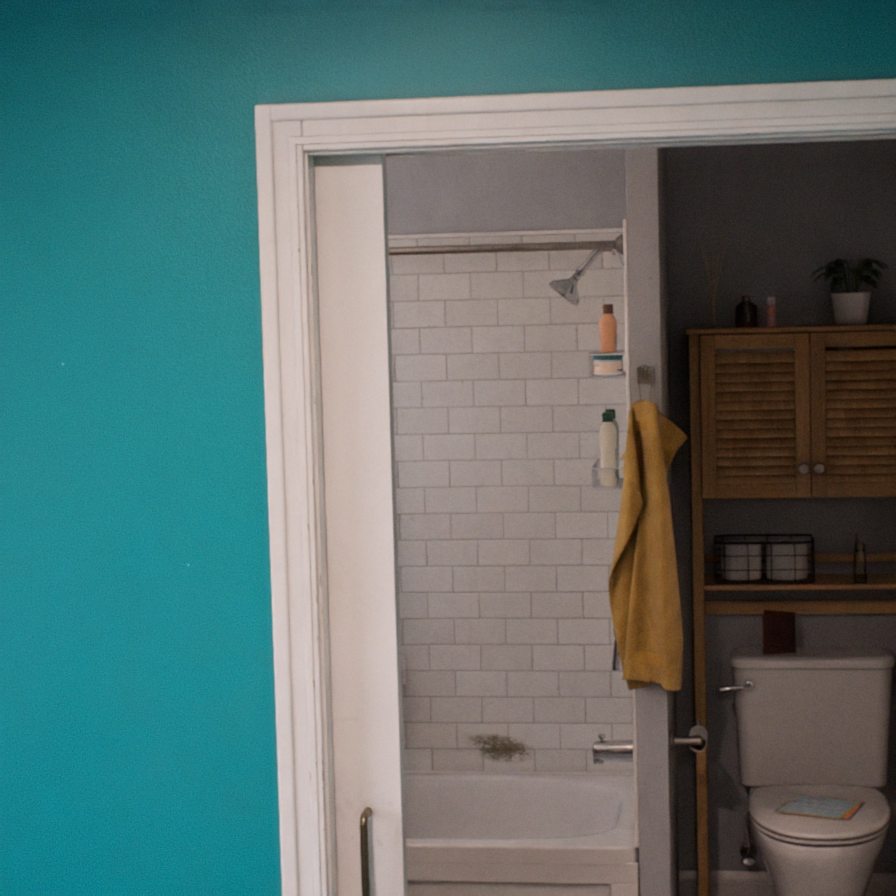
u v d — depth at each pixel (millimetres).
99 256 2733
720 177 5550
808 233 5530
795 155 5516
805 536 5605
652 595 4857
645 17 2599
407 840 5105
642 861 4981
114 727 2790
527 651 5740
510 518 5713
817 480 5339
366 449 2747
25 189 2739
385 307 2726
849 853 4933
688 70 2597
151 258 2722
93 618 2780
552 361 5655
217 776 2775
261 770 2765
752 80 2587
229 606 2751
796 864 4970
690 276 5586
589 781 5666
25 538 2784
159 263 2721
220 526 2742
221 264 2709
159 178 2711
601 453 5201
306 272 2684
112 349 2742
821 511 5593
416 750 5814
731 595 5650
